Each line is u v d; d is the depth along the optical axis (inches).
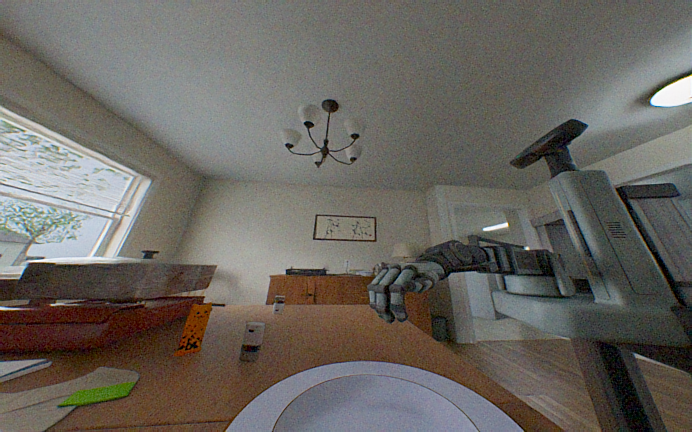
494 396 10.34
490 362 66.47
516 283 25.67
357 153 58.08
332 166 95.84
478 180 108.04
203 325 15.55
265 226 104.58
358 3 36.54
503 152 81.95
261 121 66.84
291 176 107.28
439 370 12.90
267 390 9.37
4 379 10.88
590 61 45.90
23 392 9.79
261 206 108.63
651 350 18.46
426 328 78.33
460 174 101.59
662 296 17.59
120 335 16.24
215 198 107.34
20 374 11.42
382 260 104.82
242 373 12.12
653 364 67.15
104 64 48.61
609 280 19.01
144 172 76.88
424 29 40.33
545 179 105.44
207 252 96.27
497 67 47.63
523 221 115.06
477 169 96.22
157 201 82.98
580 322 17.66
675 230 19.44
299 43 43.27
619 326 17.07
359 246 106.32
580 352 27.97
